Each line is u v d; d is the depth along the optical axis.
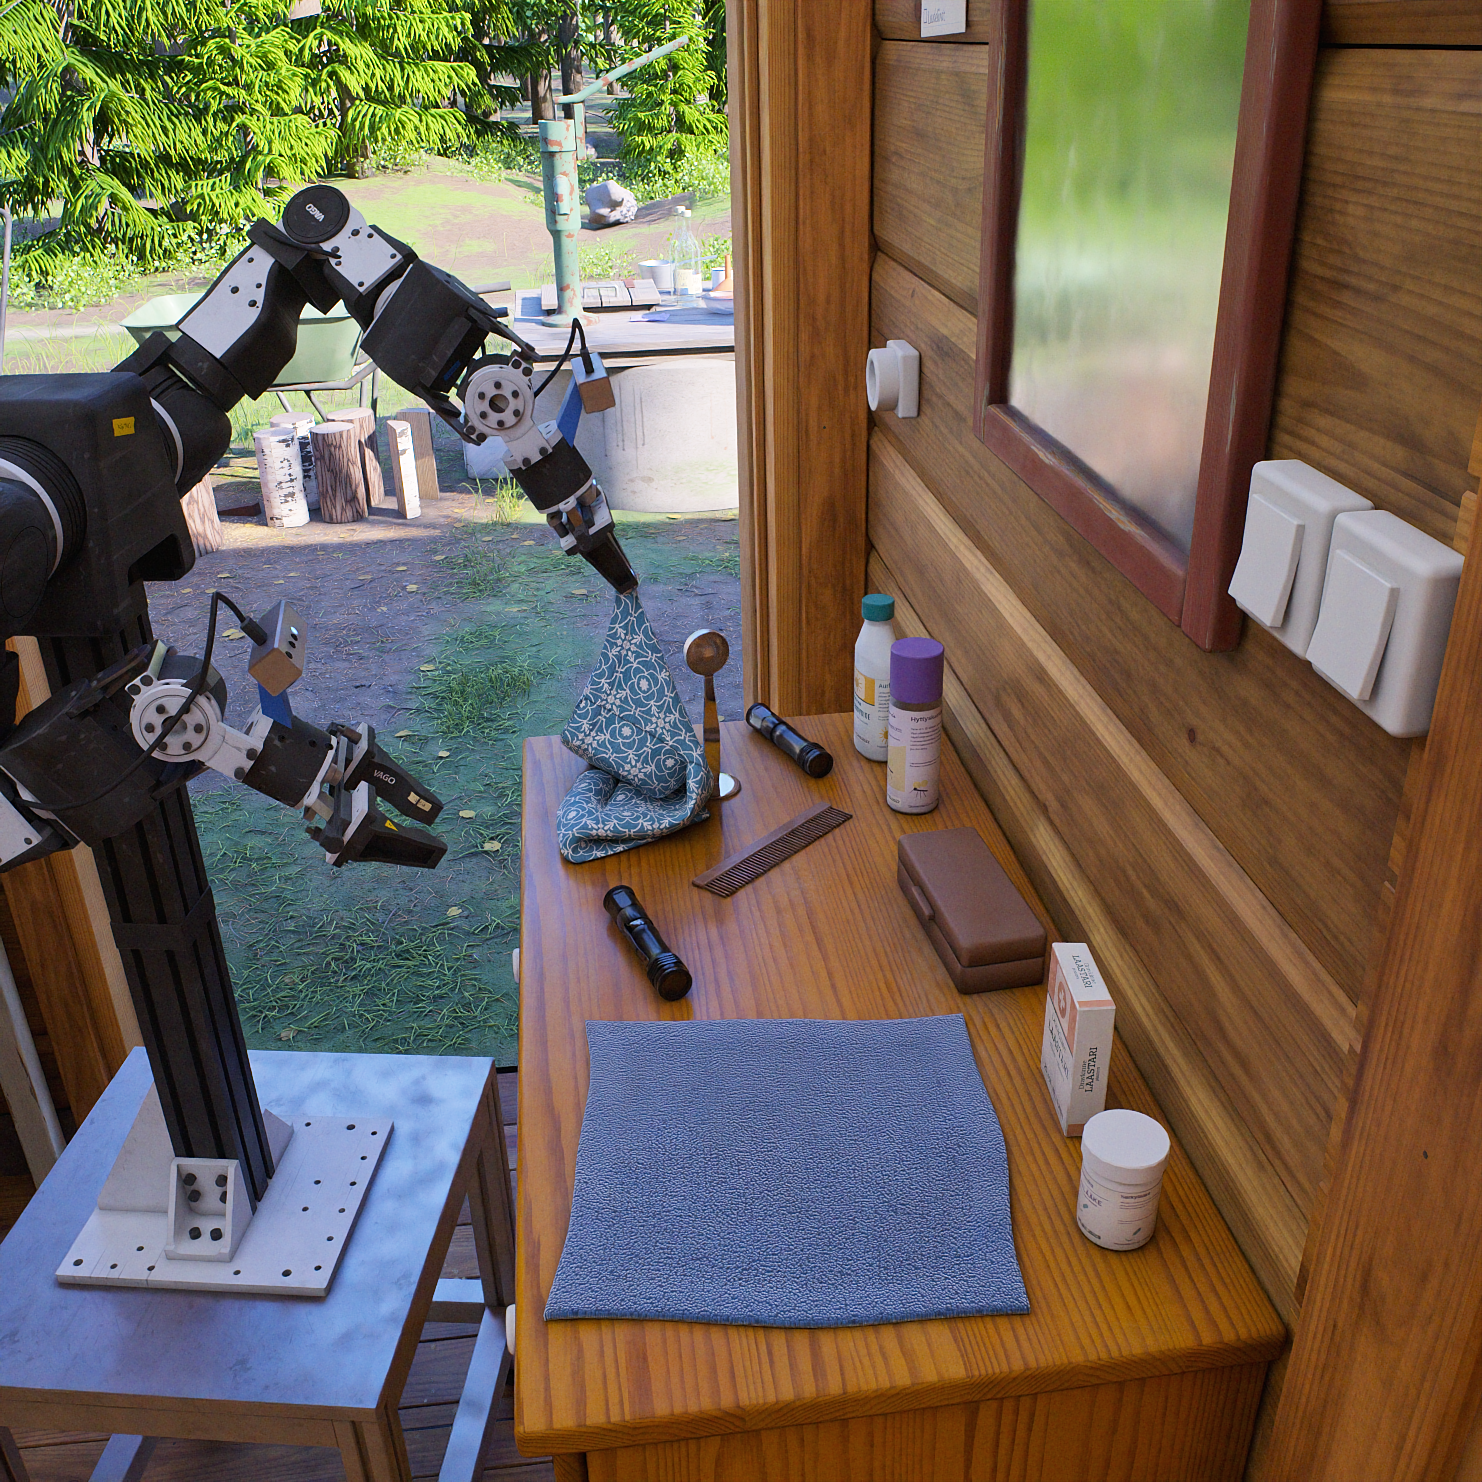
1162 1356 0.769
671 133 13.270
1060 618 1.083
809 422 1.694
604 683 1.254
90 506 0.983
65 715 0.924
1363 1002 0.683
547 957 1.108
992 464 1.226
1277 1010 0.778
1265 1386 0.822
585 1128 0.928
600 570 1.208
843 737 1.433
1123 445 0.896
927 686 1.233
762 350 1.741
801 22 1.500
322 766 0.962
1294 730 0.734
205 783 3.135
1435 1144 0.597
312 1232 1.306
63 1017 1.927
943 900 1.084
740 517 1.987
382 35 12.606
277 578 4.294
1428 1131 0.601
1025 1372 0.761
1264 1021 0.795
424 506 4.899
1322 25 0.656
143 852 1.155
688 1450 0.771
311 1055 1.550
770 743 1.425
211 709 0.917
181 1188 1.296
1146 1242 0.836
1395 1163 0.629
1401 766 0.637
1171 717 0.890
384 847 0.974
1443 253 0.575
